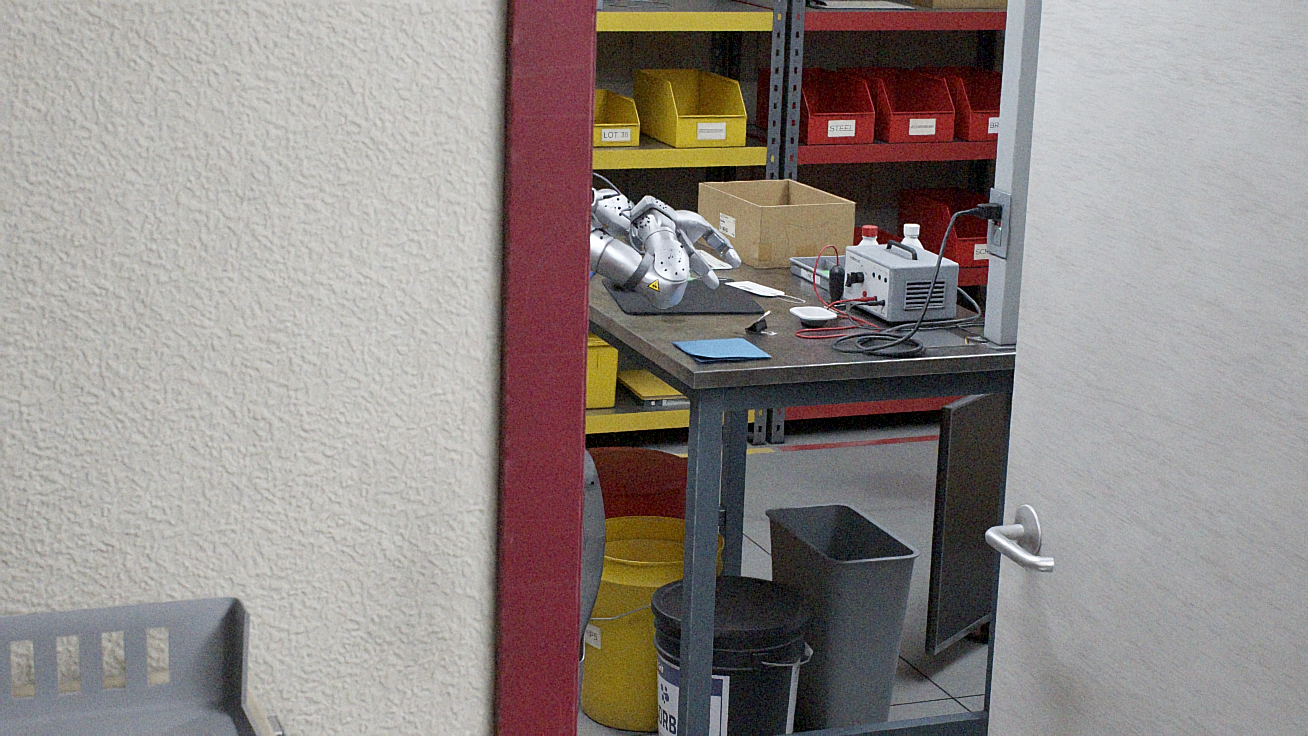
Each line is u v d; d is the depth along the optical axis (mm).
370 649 1369
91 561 1295
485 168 1322
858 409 6746
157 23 1237
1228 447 2378
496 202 1329
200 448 1302
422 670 1384
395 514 1354
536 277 1336
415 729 1392
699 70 6721
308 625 1351
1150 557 2536
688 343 3972
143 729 1228
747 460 6494
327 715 1369
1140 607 2562
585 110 1322
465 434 1357
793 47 6391
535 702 1403
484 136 1317
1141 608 2560
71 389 1268
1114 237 2578
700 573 3902
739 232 4708
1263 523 2324
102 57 1231
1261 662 2339
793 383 3884
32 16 1213
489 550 1381
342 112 1284
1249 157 2318
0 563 1277
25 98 1222
